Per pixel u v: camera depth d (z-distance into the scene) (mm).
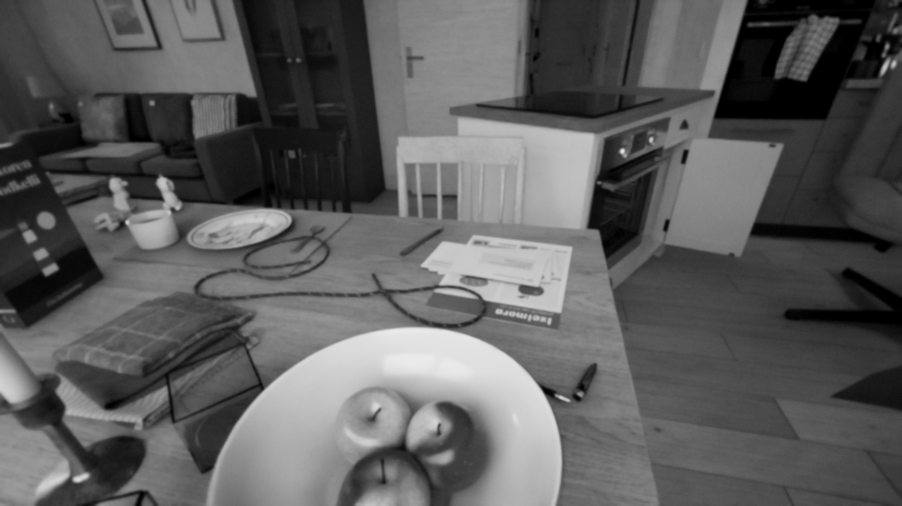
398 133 3254
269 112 2995
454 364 424
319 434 376
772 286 2000
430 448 319
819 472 1139
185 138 3154
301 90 2851
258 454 331
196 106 3076
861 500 1070
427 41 2743
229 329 561
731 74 2102
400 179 1213
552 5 8236
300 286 682
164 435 422
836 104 2067
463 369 419
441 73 2833
